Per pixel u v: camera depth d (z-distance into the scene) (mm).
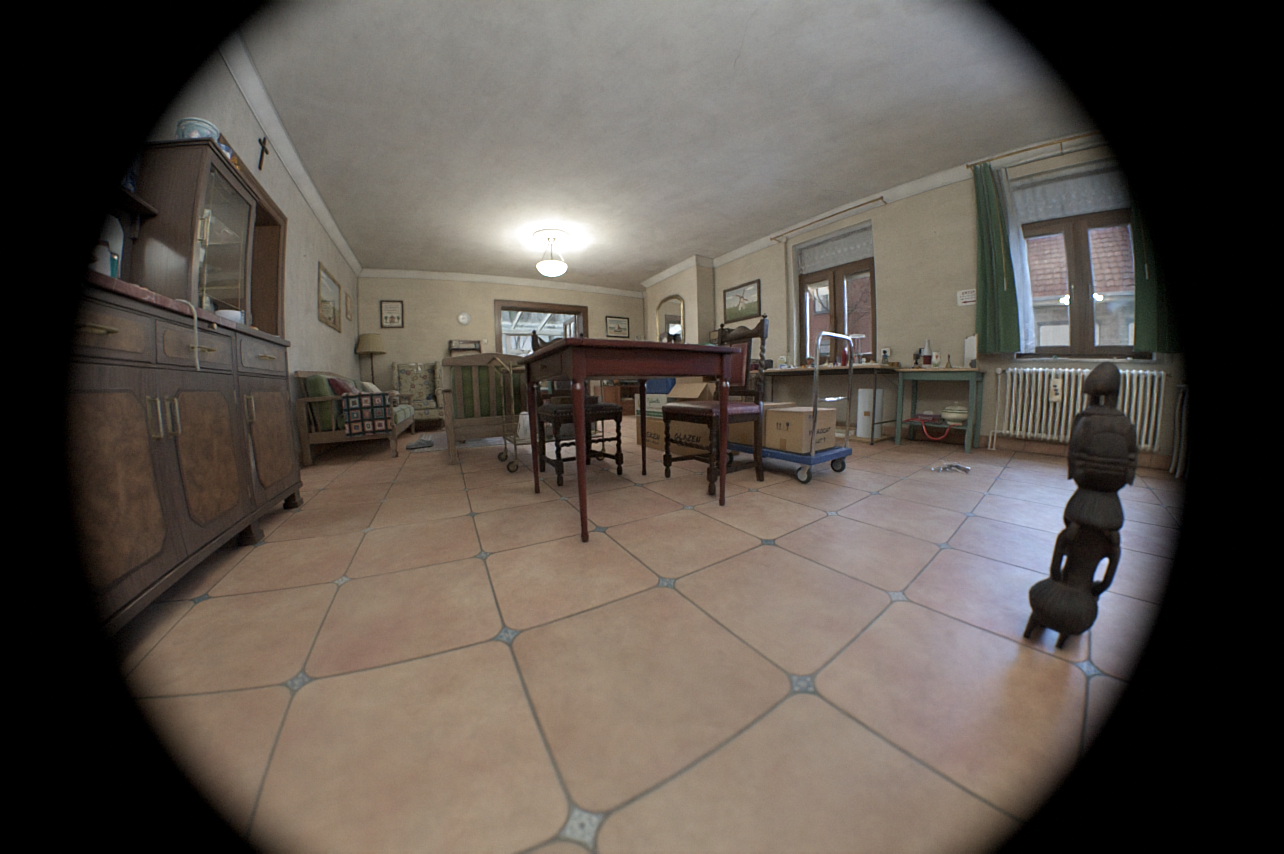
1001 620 588
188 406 729
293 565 939
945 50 1219
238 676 467
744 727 474
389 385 5148
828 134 2241
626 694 559
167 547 585
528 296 6132
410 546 1151
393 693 522
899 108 1801
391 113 1862
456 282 5485
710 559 1057
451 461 2548
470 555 1102
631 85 1890
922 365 2817
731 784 379
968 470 1762
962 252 2481
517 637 712
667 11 1322
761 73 1725
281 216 2044
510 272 5624
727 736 460
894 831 266
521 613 800
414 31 1272
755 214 3745
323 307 3228
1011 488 1441
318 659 570
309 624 674
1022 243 1991
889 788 324
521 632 731
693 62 1682
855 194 3084
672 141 2498
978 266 2252
